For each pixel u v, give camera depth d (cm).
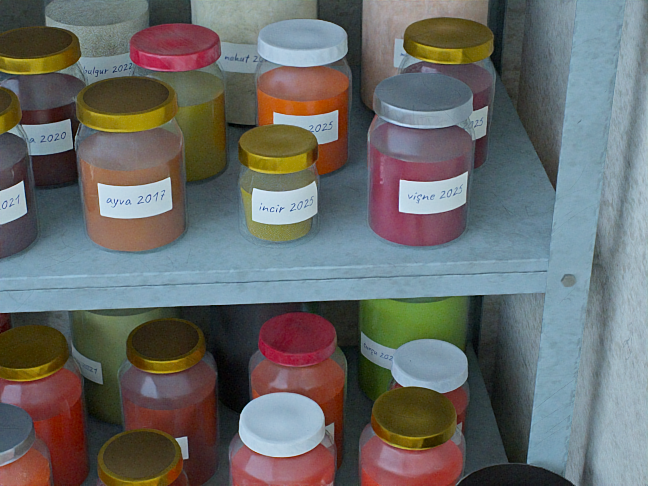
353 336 159.4
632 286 104.7
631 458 106.6
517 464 114.4
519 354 148.3
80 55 112.7
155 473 119.0
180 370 128.1
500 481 115.4
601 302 113.9
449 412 120.4
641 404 103.4
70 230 108.8
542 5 131.7
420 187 102.6
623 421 108.5
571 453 126.2
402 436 117.5
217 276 103.6
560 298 106.7
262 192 103.7
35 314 154.5
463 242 107.3
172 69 109.8
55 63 109.7
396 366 133.5
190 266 103.9
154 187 102.3
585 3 93.8
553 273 105.4
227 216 110.9
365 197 114.0
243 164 103.9
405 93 103.0
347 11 138.0
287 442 116.5
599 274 114.2
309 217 105.7
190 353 128.3
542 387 111.3
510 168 118.9
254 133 106.0
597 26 94.7
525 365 145.4
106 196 102.3
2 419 119.4
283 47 111.0
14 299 103.3
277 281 104.3
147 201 102.6
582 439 121.9
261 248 106.3
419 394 122.9
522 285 106.2
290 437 117.3
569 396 112.0
